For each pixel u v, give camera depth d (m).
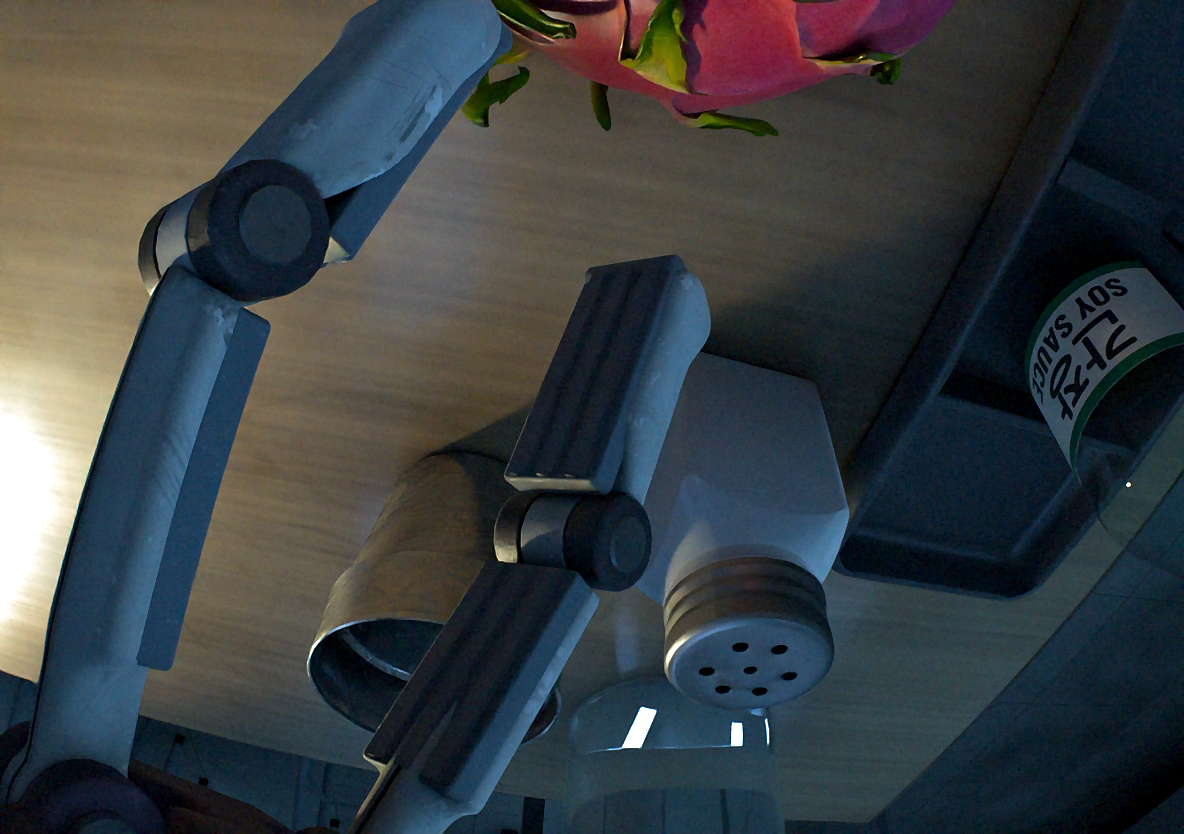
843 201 0.216
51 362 0.260
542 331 0.247
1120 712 1.790
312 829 0.082
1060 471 0.267
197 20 0.187
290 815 2.277
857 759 0.405
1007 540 0.289
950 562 0.289
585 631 0.337
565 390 0.110
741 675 0.191
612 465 0.102
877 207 0.216
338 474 0.287
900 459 0.266
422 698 0.091
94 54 0.190
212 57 0.194
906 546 0.288
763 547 0.196
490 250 0.230
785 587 0.186
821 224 0.221
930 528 0.286
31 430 0.281
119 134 0.207
